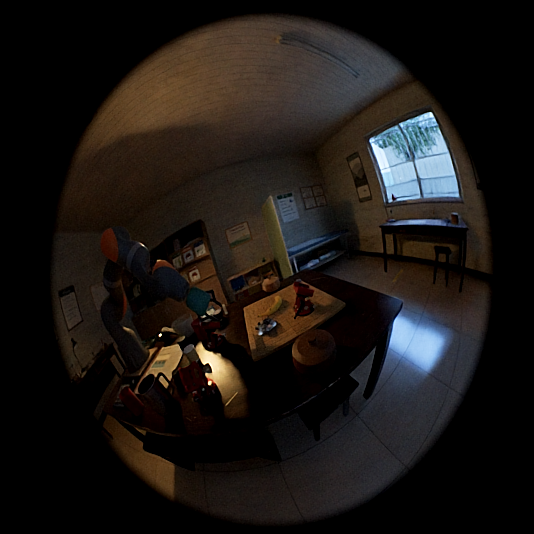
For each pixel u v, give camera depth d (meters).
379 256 2.350
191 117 0.867
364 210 2.371
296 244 3.200
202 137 1.343
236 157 2.341
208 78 0.432
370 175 1.834
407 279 1.288
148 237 2.146
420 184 0.906
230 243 2.760
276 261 2.940
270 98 1.018
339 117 1.451
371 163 1.668
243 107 1.082
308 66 0.451
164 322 2.126
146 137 0.650
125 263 0.332
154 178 1.474
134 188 1.244
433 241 0.956
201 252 2.262
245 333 0.592
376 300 0.432
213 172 2.411
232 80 0.580
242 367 0.403
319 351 0.291
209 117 1.028
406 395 0.323
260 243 2.952
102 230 1.115
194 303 0.514
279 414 0.222
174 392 0.304
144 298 2.109
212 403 0.274
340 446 0.324
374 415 0.384
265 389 0.302
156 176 1.470
